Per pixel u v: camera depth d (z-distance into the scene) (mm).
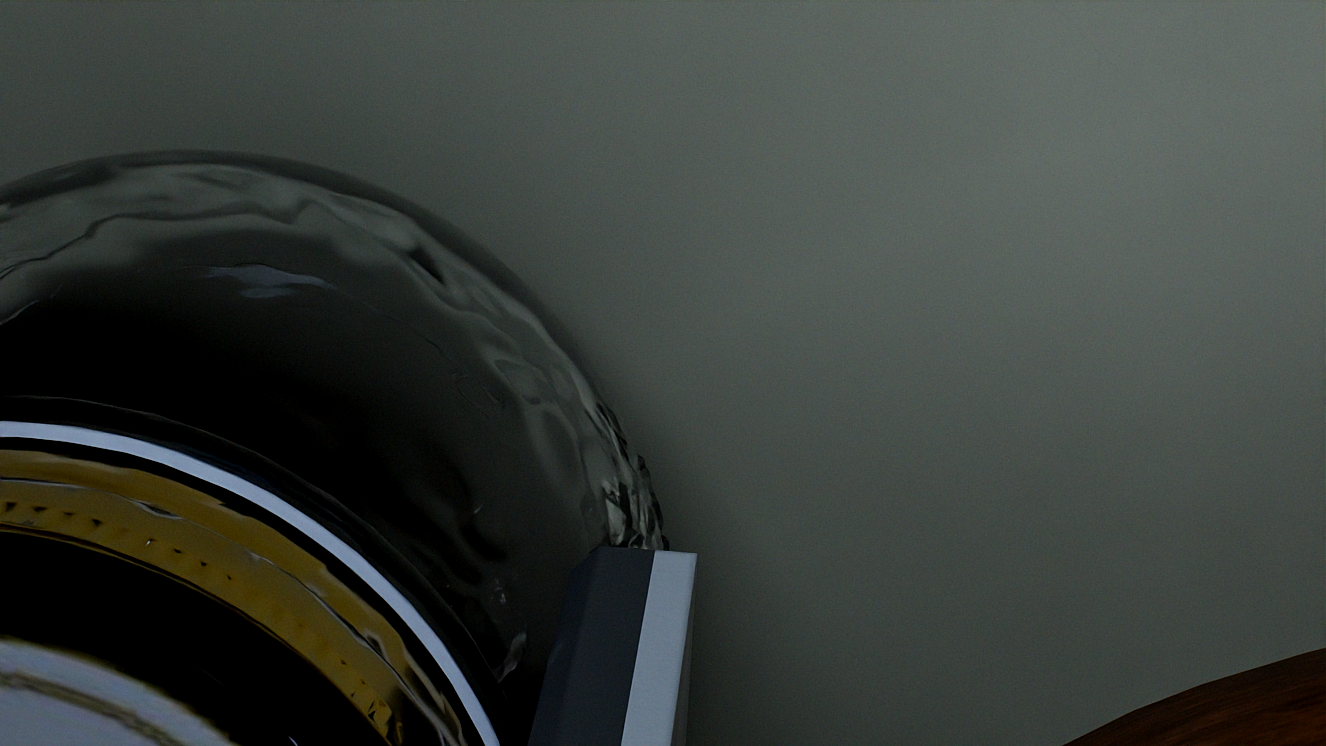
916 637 270
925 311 260
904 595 269
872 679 272
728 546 269
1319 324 258
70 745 182
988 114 254
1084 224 257
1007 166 255
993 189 256
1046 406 262
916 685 272
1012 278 259
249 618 178
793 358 262
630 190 259
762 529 268
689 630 200
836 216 258
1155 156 254
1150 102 253
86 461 189
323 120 259
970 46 252
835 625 270
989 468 264
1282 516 264
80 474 187
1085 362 261
